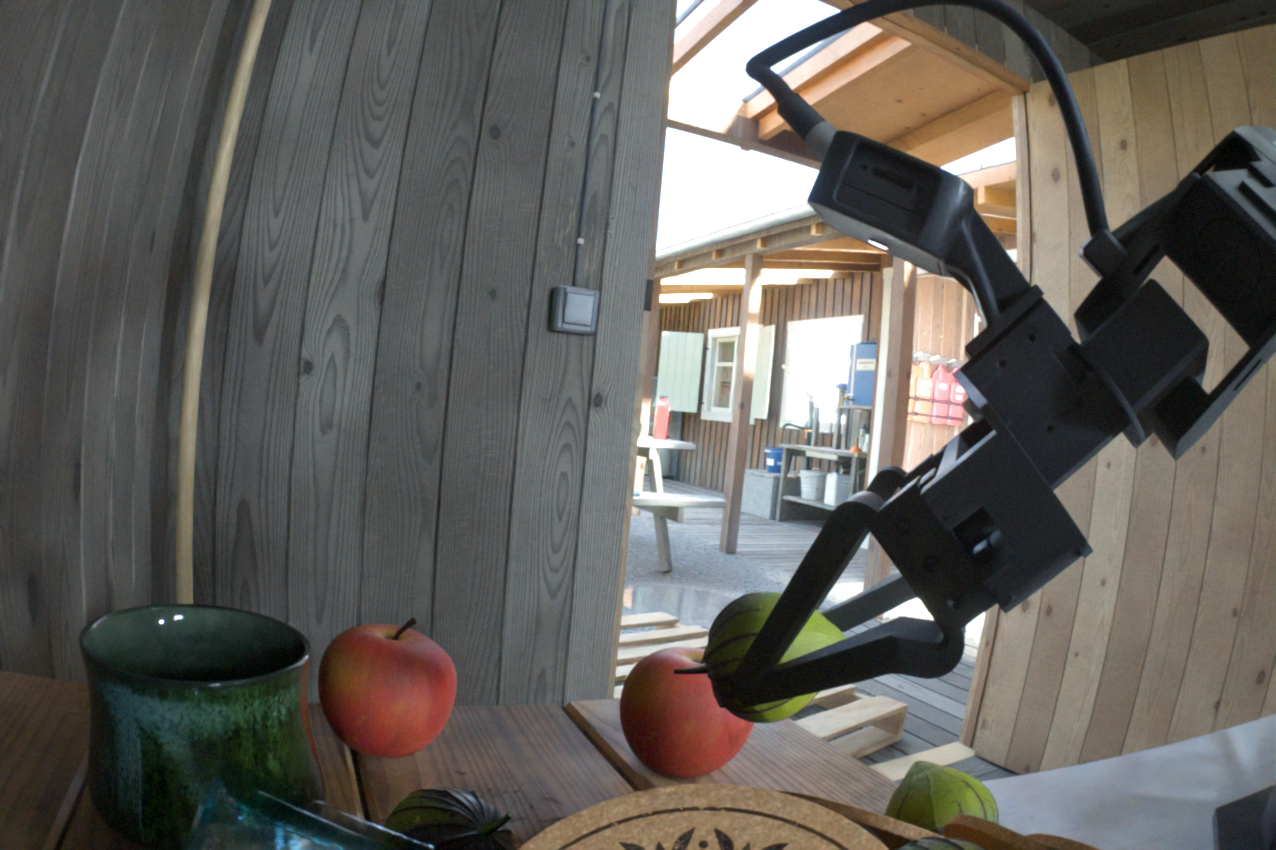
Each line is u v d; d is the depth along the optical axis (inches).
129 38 21.74
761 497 285.52
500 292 52.19
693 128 120.78
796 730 16.18
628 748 14.76
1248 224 6.42
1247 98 49.30
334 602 48.24
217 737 7.79
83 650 7.65
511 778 12.90
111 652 8.96
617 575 56.47
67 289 21.00
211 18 34.89
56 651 20.55
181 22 28.66
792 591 7.96
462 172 50.70
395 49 48.21
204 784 7.60
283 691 8.64
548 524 54.20
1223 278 6.99
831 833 5.44
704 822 5.73
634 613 134.26
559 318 52.56
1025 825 16.34
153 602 39.25
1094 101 66.58
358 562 49.18
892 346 140.75
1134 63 61.20
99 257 24.33
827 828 5.49
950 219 7.99
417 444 50.31
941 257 8.13
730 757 13.24
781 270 282.73
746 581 169.15
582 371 54.80
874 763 74.44
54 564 21.01
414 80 49.22
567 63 53.32
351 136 47.46
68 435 22.63
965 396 243.65
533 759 13.83
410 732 12.31
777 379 337.17
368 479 49.04
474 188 51.10
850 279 294.87
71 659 22.25
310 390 47.30
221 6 36.58
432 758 13.25
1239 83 49.86
